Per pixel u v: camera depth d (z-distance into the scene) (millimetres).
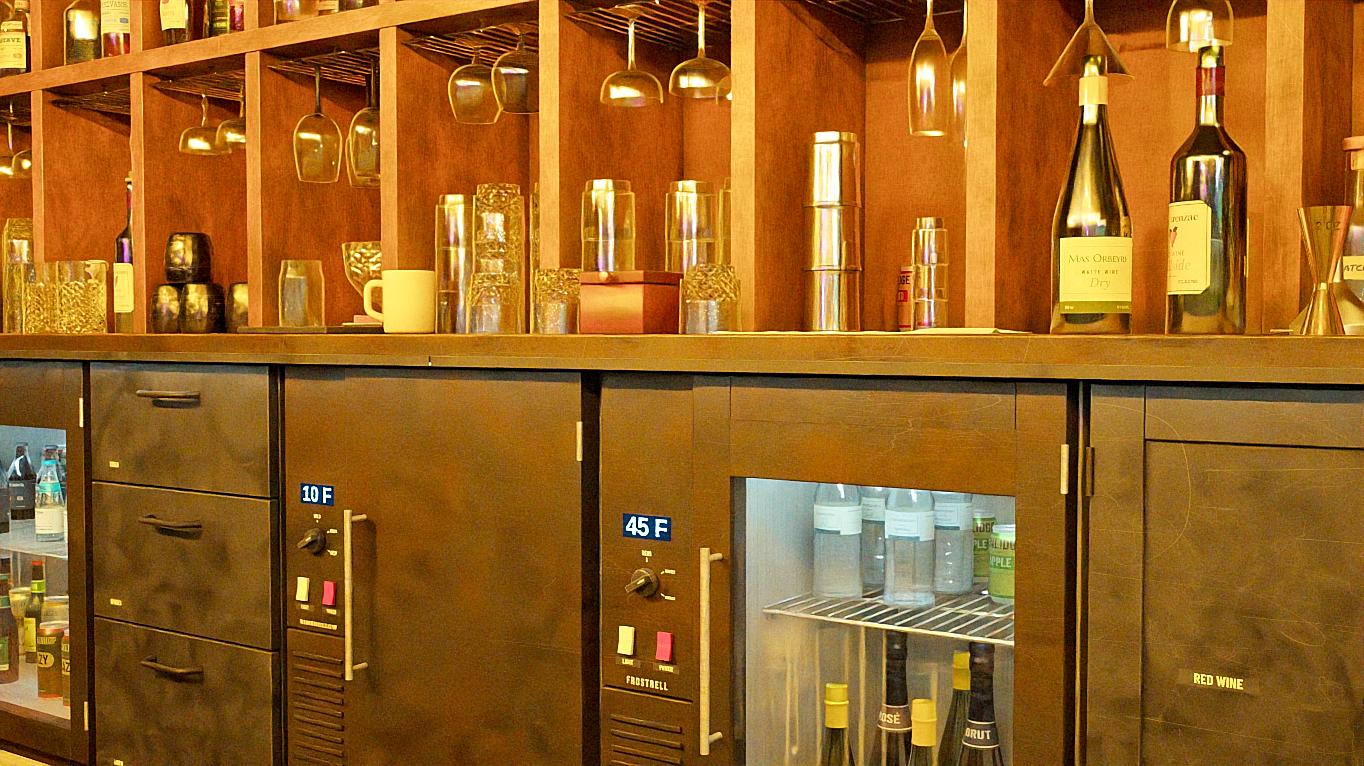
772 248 1886
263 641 2141
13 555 3352
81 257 2877
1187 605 1350
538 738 1825
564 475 1786
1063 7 1840
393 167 2230
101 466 2373
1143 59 1873
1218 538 1331
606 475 1762
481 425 1866
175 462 2254
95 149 2899
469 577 1888
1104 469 1386
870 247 2116
